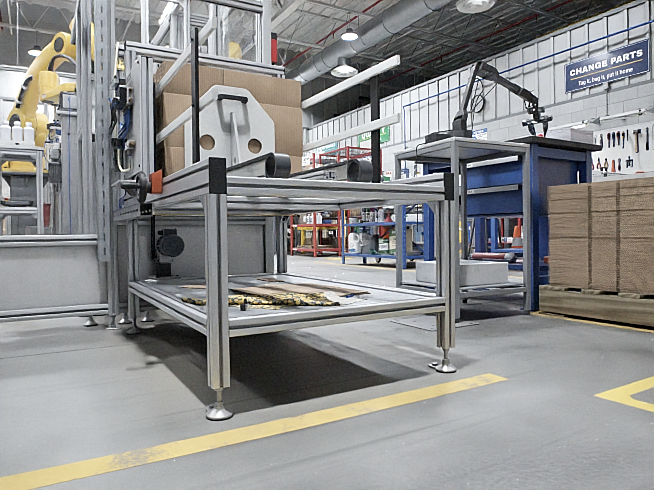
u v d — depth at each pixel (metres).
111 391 1.305
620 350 1.667
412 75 17.183
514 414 1.105
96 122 2.074
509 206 2.651
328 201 1.898
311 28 13.258
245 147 1.943
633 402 1.161
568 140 2.617
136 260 2.066
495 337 1.911
